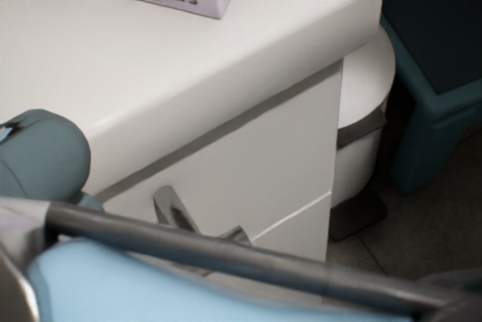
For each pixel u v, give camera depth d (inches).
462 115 39.35
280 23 10.36
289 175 15.52
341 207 43.48
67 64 10.30
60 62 10.33
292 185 16.00
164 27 10.47
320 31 10.77
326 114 14.25
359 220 43.01
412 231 44.28
